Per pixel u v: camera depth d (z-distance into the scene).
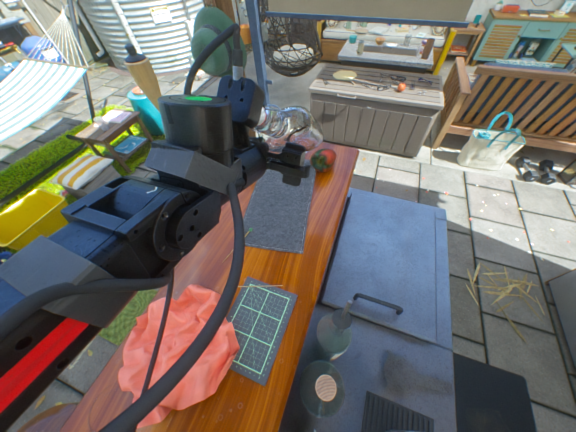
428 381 0.557
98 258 0.137
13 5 3.245
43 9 3.540
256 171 0.295
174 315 0.488
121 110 2.355
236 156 0.256
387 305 0.621
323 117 2.364
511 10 3.203
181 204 0.182
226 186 0.213
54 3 3.636
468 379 1.259
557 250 1.711
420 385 0.564
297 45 2.867
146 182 0.188
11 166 2.503
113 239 0.147
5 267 0.127
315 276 0.565
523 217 1.900
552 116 1.969
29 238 1.729
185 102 0.191
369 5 1.674
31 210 1.938
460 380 1.258
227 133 0.215
